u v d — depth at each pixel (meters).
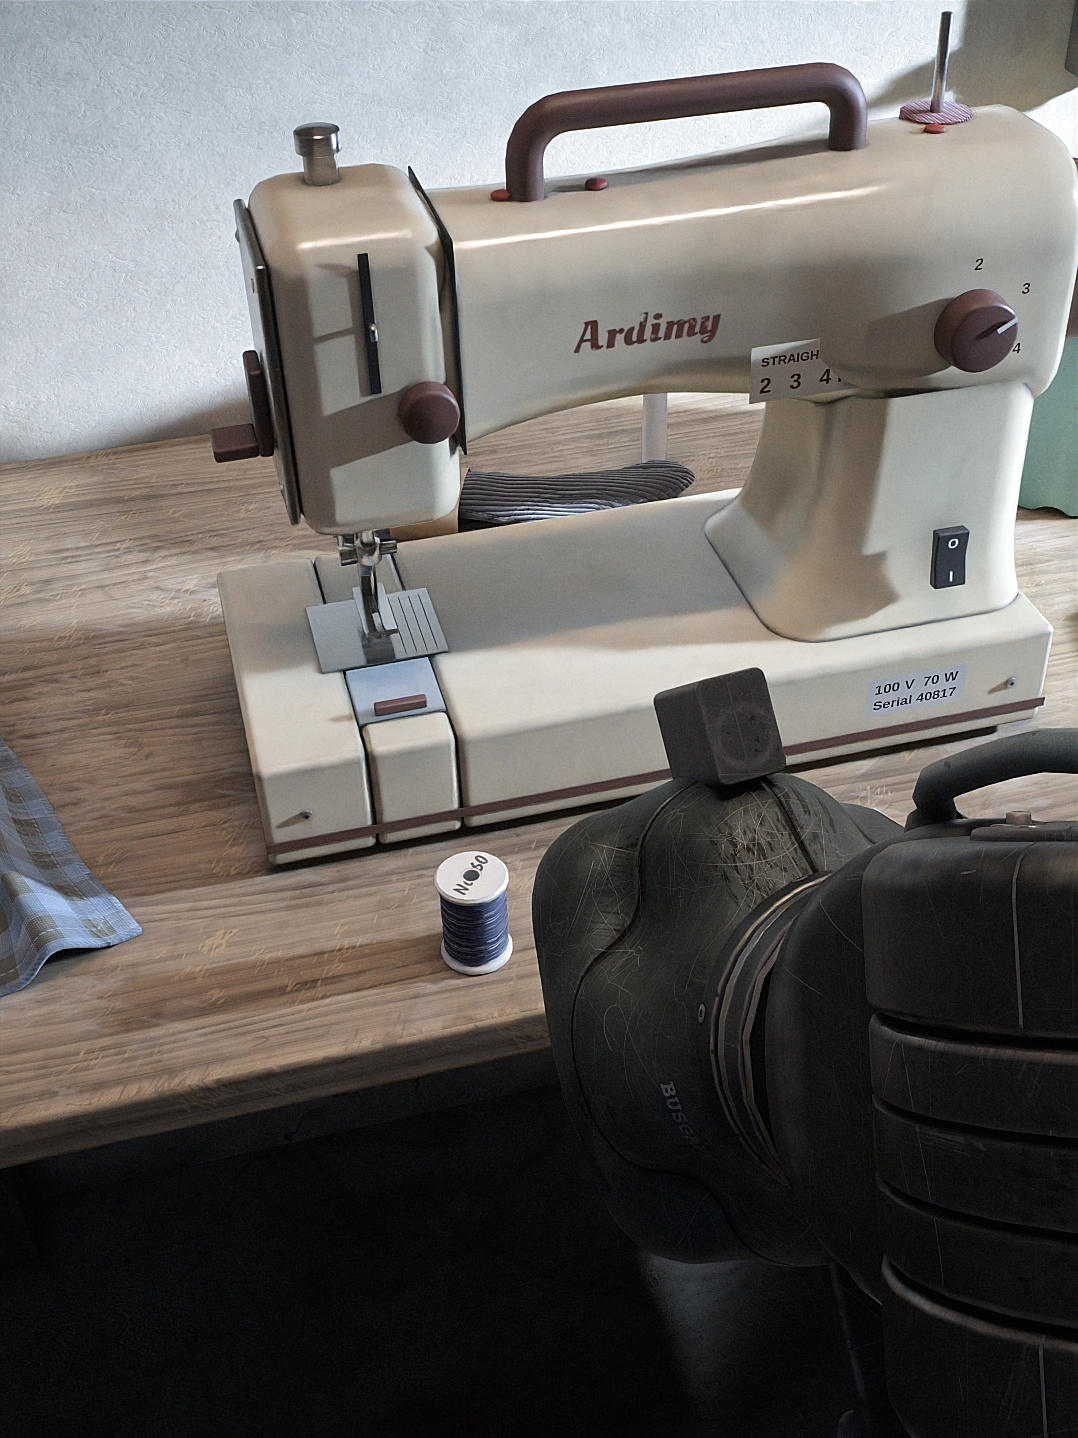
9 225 0.980
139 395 1.064
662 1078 0.303
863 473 0.737
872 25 1.038
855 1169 0.244
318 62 0.968
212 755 0.818
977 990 0.181
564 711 0.736
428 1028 0.674
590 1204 1.476
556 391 0.686
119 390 1.058
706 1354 1.358
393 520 0.698
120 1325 1.396
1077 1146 0.174
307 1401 1.337
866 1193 0.242
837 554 0.760
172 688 0.863
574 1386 1.339
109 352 1.042
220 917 0.728
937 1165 0.187
